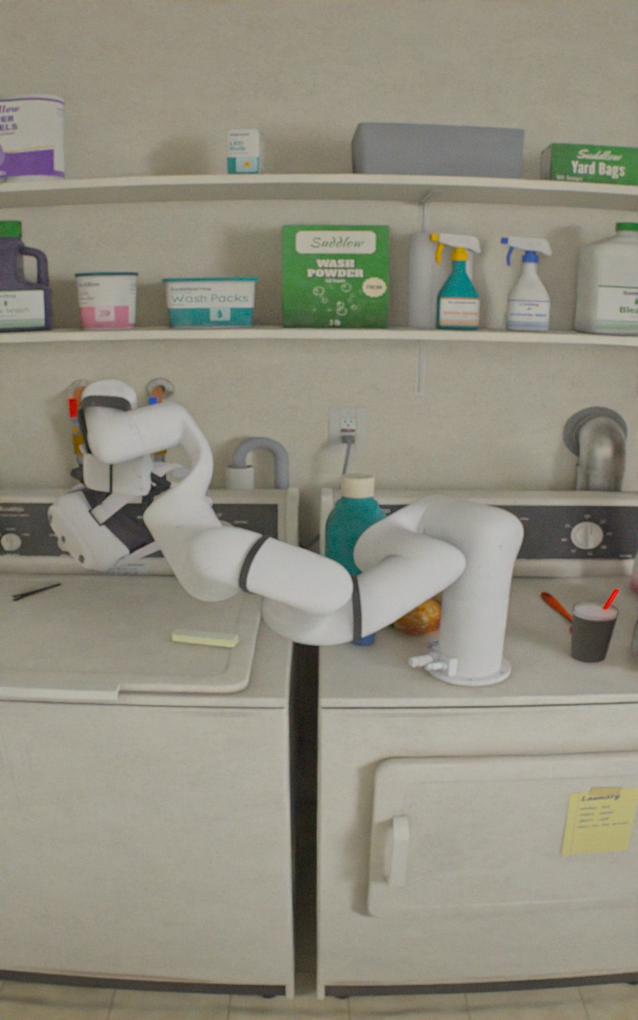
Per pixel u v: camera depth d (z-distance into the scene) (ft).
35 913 4.400
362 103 5.249
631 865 4.149
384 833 4.027
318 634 3.511
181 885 4.290
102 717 3.890
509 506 5.533
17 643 4.277
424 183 4.640
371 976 4.582
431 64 5.147
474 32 5.061
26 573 5.558
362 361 5.884
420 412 6.012
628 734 3.935
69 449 6.103
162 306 5.743
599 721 3.905
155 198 5.291
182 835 4.154
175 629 4.517
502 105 5.245
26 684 3.806
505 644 4.463
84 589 5.117
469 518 3.794
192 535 3.373
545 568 5.568
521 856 4.106
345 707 3.876
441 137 4.619
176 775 4.010
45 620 4.604
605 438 5.753
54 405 5.987
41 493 5.619
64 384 5.933
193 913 4.373
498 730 3.916
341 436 6.032
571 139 5.322
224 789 4.040
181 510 3.414
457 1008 4.705
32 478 6.181
